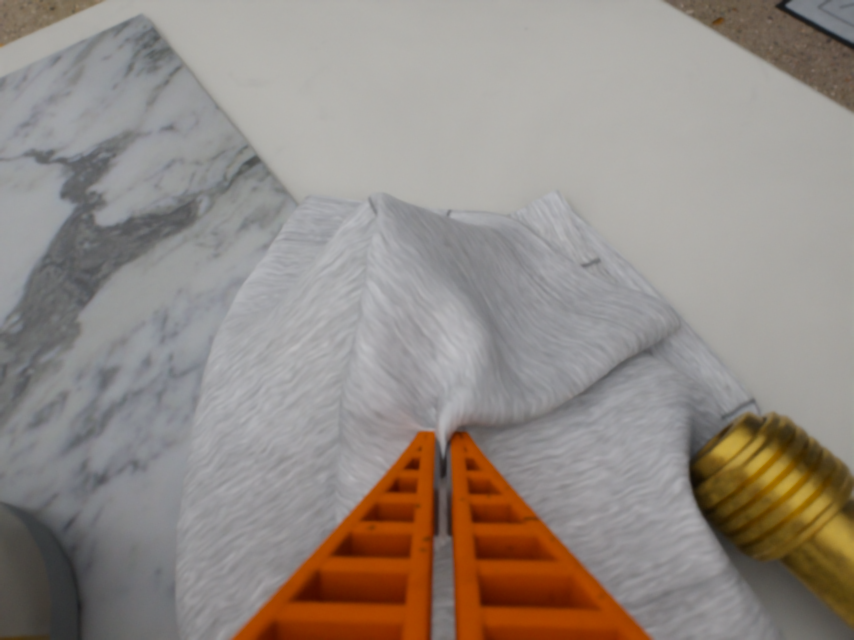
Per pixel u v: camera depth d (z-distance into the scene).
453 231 0.173
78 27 0.300
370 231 0.164
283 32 0.285
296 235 0.213
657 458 0.141
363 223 0.165
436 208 0.224
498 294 0.173
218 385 0.168
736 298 0.196
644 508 0.139
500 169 0.231
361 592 0.079
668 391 0.156
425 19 0.282
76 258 0.222
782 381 0.180
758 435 0.132
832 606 0.128
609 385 0.162
